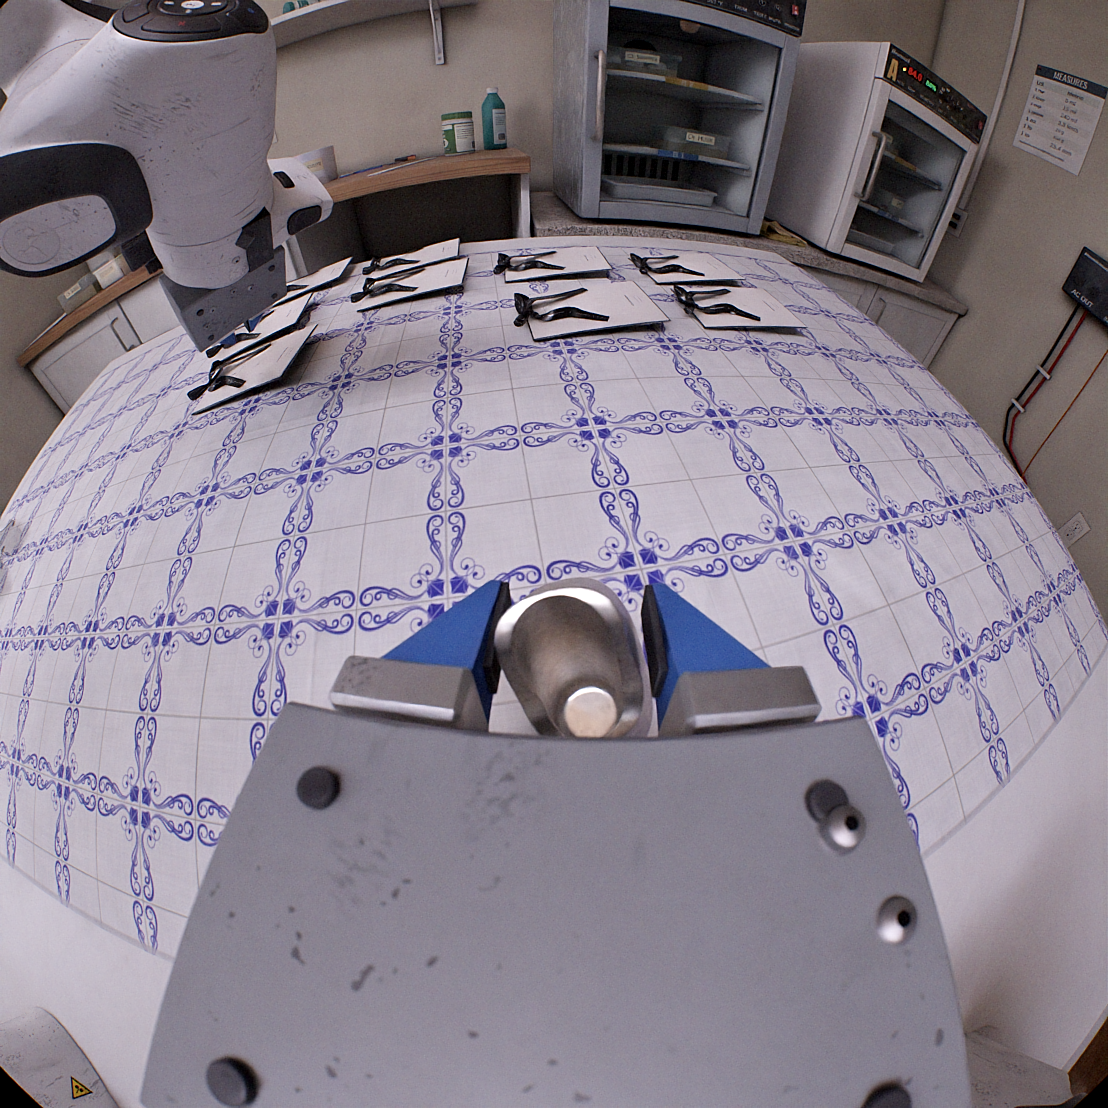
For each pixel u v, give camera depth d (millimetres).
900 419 333
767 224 757
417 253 551
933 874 114
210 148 82
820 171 663
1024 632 190
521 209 700
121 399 389
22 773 102
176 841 122
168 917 92
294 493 262
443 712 61
